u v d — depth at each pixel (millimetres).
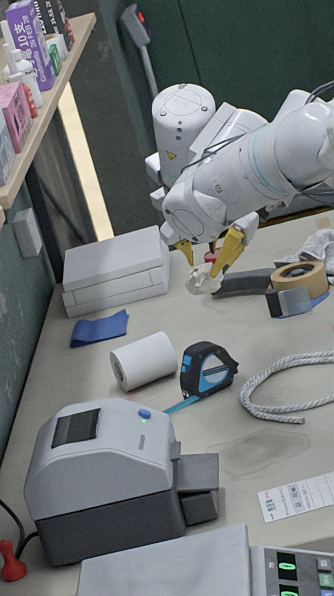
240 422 2655
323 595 1929
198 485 2320
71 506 2284
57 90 2708
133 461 2258
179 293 3391
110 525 2291
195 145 2414
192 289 2763
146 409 2435
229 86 7338
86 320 3345
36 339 3392
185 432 2679
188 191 2343
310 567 2002
